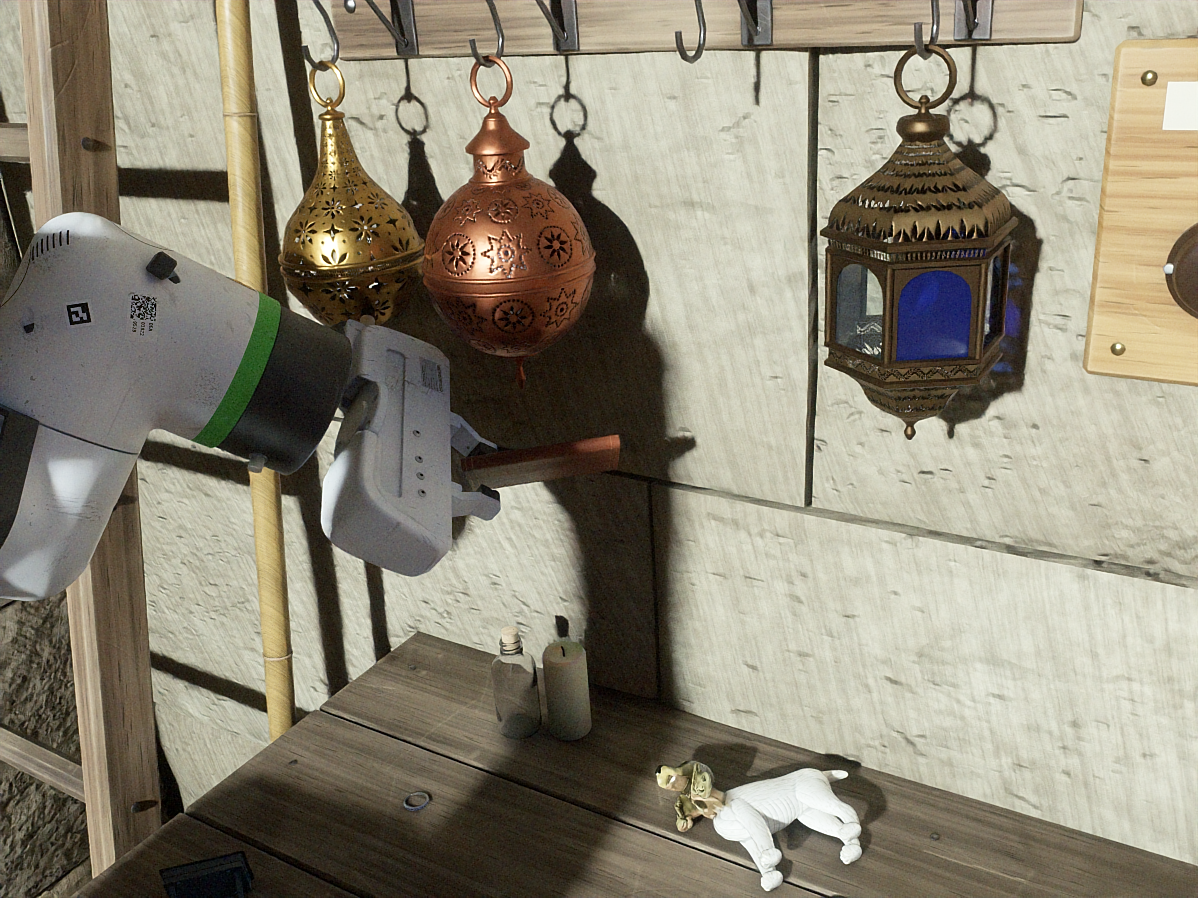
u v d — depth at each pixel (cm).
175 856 88.0
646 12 77.5
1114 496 73.9
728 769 93.3
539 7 78.4
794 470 86.3
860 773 91.7
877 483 82.9
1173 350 67.6
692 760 94.6
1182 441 70.1
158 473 131.2
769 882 80.3
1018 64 67.3
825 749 93.9
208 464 125.3
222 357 66.5
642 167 82.8
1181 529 72.6
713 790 87.1
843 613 88.1
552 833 87.7
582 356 92.5
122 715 95.4
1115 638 77.2
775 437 86.1
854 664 89.3
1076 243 69.6
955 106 70.4
